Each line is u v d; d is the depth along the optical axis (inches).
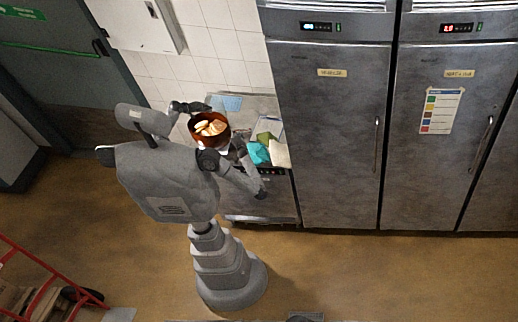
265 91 127.98
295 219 133.09
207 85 127.76
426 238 138.58
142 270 129.81
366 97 90.74
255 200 122.76
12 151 143.16
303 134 100.02
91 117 146.75
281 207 125.12
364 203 122.02
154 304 123.03
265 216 132.45
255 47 116.93
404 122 96.11
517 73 89.76
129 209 143.85
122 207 144.27
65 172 152.56
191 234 100.15
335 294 125.33
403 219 128.60
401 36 79.92
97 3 106.78
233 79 125.39
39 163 152.60
